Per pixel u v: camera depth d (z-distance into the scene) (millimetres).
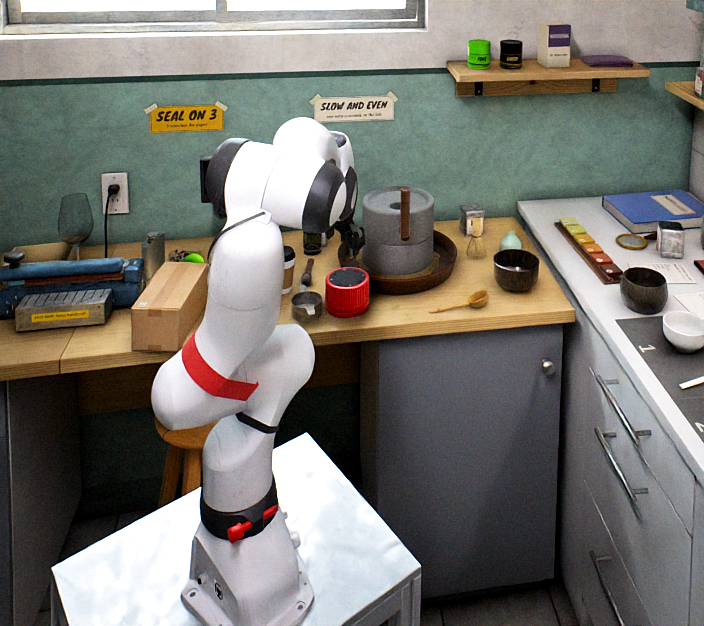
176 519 1402
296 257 2165
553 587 2164
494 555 2049
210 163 1172
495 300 1961
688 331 1726
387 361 1899
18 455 1832
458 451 1978
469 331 1926
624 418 1624
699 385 1574
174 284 1813
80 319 1820
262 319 1151
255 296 1122
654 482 1585
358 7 2333
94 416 2321
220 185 1153
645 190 2531
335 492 1458
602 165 2487
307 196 1138
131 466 2369
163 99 2196
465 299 1963
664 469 1540
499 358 1954
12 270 1869
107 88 2163
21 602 1892
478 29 2331
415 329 1858
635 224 2233
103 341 1775
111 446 2347
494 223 2401
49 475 2055
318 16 2304
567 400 2109
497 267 1990
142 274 1950
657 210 2316
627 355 1664
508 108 2393
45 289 1875
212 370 1165
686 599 1475
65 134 2164
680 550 1489
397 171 2362
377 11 2334
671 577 1529
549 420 2012
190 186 2254
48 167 2172
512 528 2046
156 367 2299
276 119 2265
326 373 2403
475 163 2405
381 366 1898
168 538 1364
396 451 1945
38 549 1992
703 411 1499
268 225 1139
